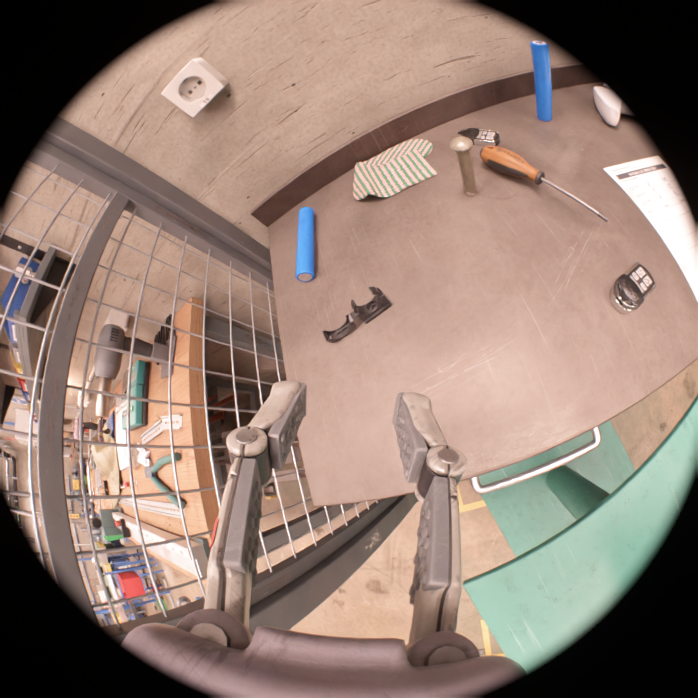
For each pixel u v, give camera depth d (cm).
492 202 24.6
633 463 55.4
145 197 26.6
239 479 5.2
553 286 19.8
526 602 15.9
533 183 22.1
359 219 34.1
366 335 29.2
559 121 20.3
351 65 23.3
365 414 27.0
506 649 13.7
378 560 100.8
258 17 13.1
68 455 191.2
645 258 13.9
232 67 19.5
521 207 22.7
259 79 22.7
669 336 11.7
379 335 28.4
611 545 13.0
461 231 26.0
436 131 31.2
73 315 15.4
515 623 15.2
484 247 24.3
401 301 28.0
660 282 12.7
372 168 34.1
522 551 70.3
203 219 36.0
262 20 13.8
